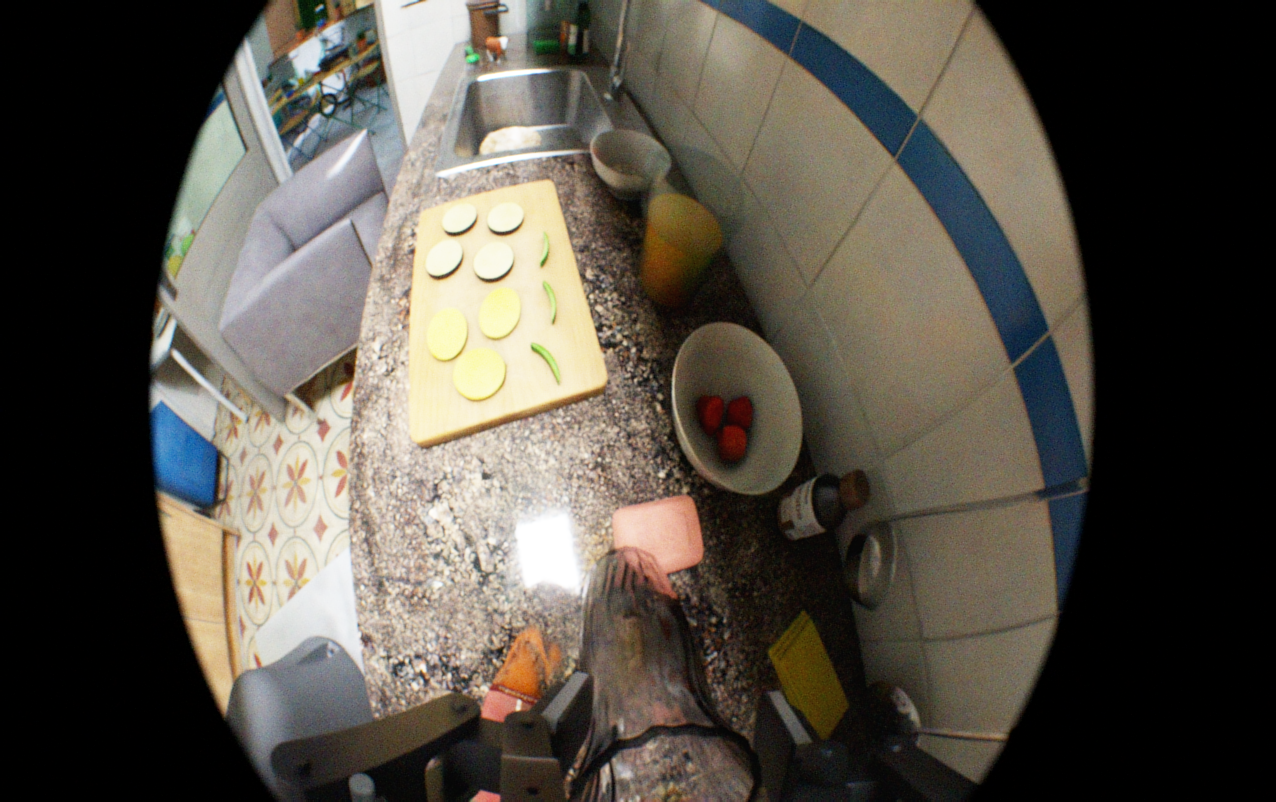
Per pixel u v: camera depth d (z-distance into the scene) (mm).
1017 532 108
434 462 306
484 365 327
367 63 2305
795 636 286
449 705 57
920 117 152
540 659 256
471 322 353
